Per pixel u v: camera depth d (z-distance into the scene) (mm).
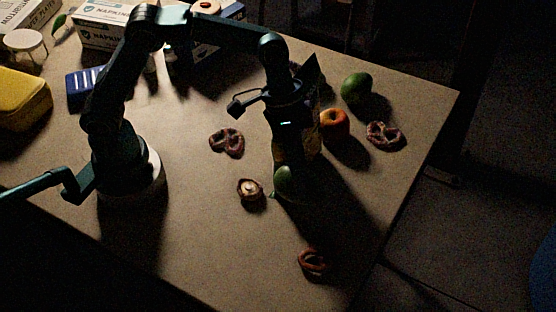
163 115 1226
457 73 1648
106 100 864
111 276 1782
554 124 2141
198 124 1201
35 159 1154
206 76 1310
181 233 1009
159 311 1186
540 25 2576
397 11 2553
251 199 1038
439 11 2693
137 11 769
